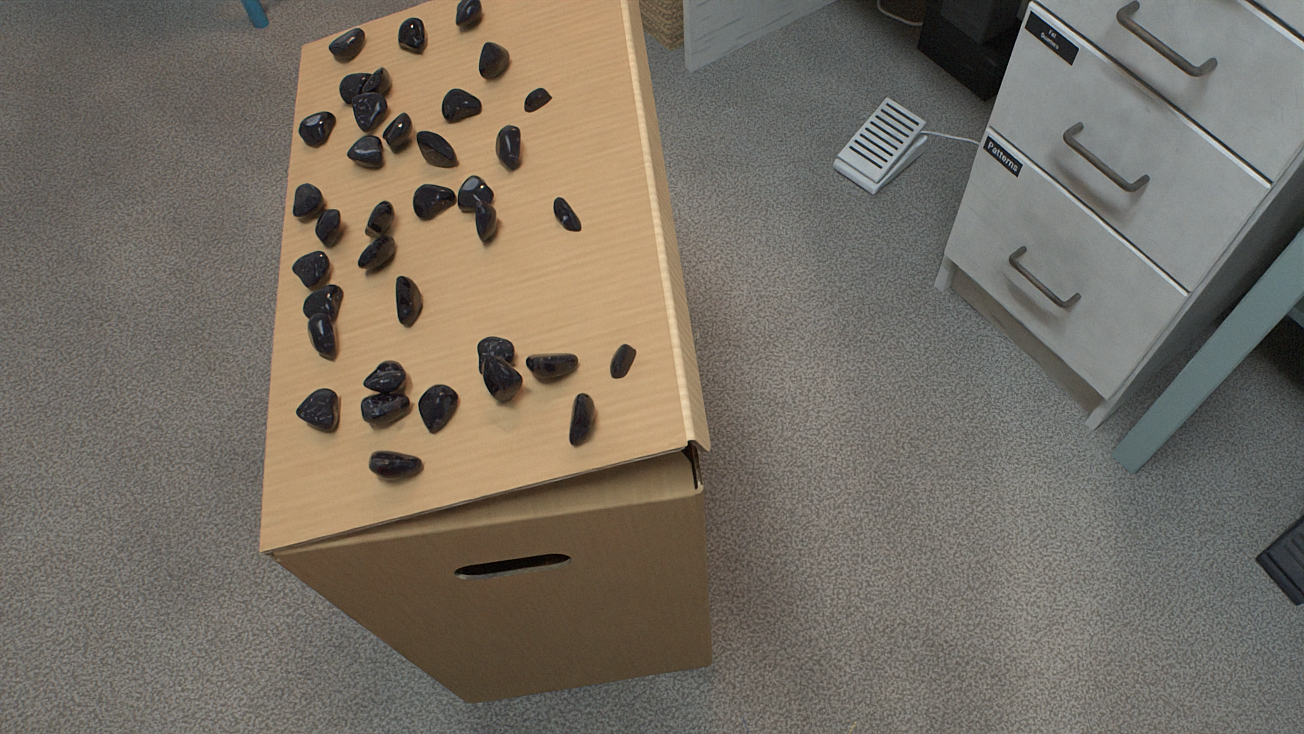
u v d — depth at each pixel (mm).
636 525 625
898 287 1319
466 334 581
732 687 1049
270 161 1291
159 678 972
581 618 792
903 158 1389
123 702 957
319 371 587
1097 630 1130
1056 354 1239
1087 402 1252
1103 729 1078
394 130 632
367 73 677
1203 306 1088
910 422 1225
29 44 1340
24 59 1326
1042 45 886
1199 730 1091
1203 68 747
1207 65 750
